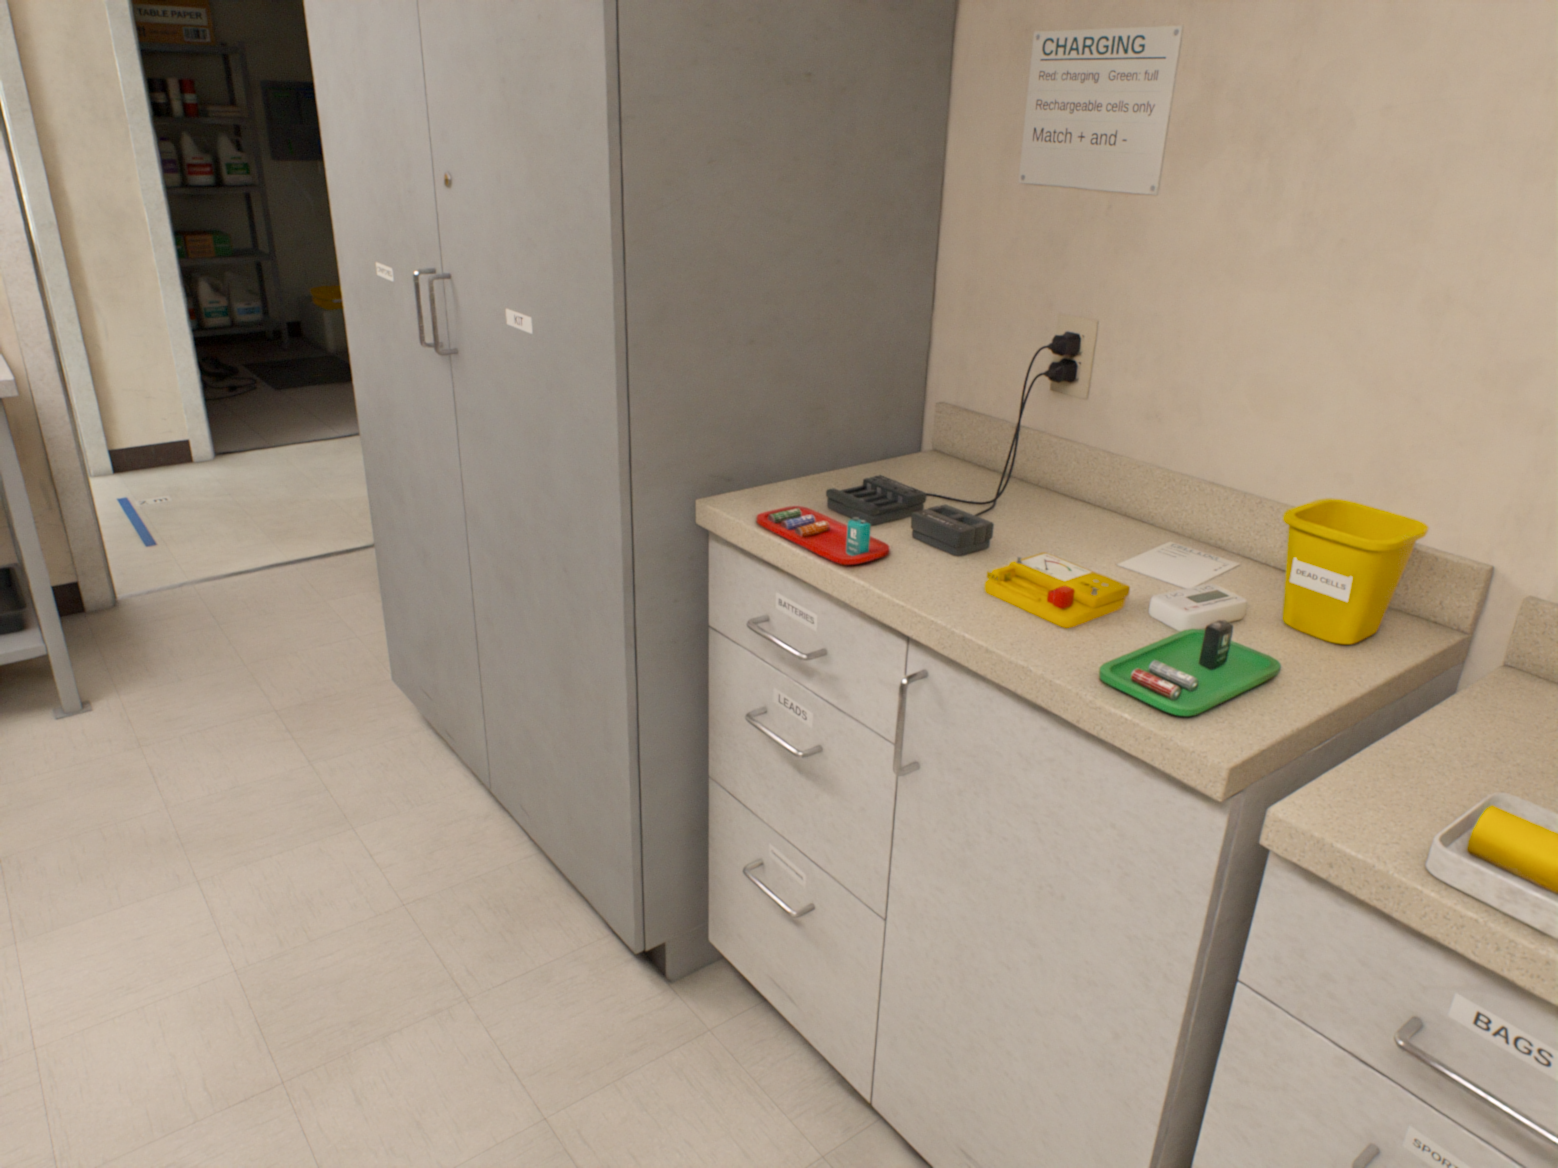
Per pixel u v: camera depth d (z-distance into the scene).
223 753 2.623
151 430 4.529
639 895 1.856
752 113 1.490
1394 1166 0.958
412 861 2.273
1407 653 1.195
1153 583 1.355
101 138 4.105
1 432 2.484
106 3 3.972
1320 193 1.290
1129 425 1.570
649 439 1.564
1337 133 1.260
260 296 6.876
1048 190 1.591
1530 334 1.152
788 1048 1.848
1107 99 1.479
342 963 2.001
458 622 2.253
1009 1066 1.348
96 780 2.507
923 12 1.605
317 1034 1.849
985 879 1.306
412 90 1.834
